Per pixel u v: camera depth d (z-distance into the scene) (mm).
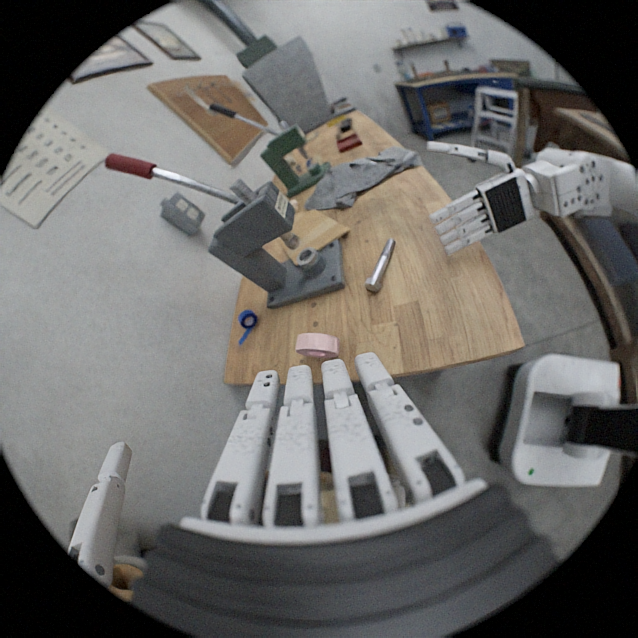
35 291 101
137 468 202
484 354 204
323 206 506
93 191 190
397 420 58
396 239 346
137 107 218
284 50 578
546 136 413
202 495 290
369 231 389
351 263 380
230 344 485
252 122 426
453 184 1300
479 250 252
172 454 280
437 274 281
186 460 301
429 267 292
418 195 358
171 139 365
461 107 1345
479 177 1172
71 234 162
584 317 486
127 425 222
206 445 360
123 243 276
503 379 725
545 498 287
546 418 406
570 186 79
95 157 167
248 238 279
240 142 662
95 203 201
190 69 346
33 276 95
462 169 1297
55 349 132
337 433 58
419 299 283
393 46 802
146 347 306
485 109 1176
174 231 402
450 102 1336
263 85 845
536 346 662
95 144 153
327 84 1412
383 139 536
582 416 175
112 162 138
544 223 755
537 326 686
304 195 602
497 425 654
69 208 147
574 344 504
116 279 262
